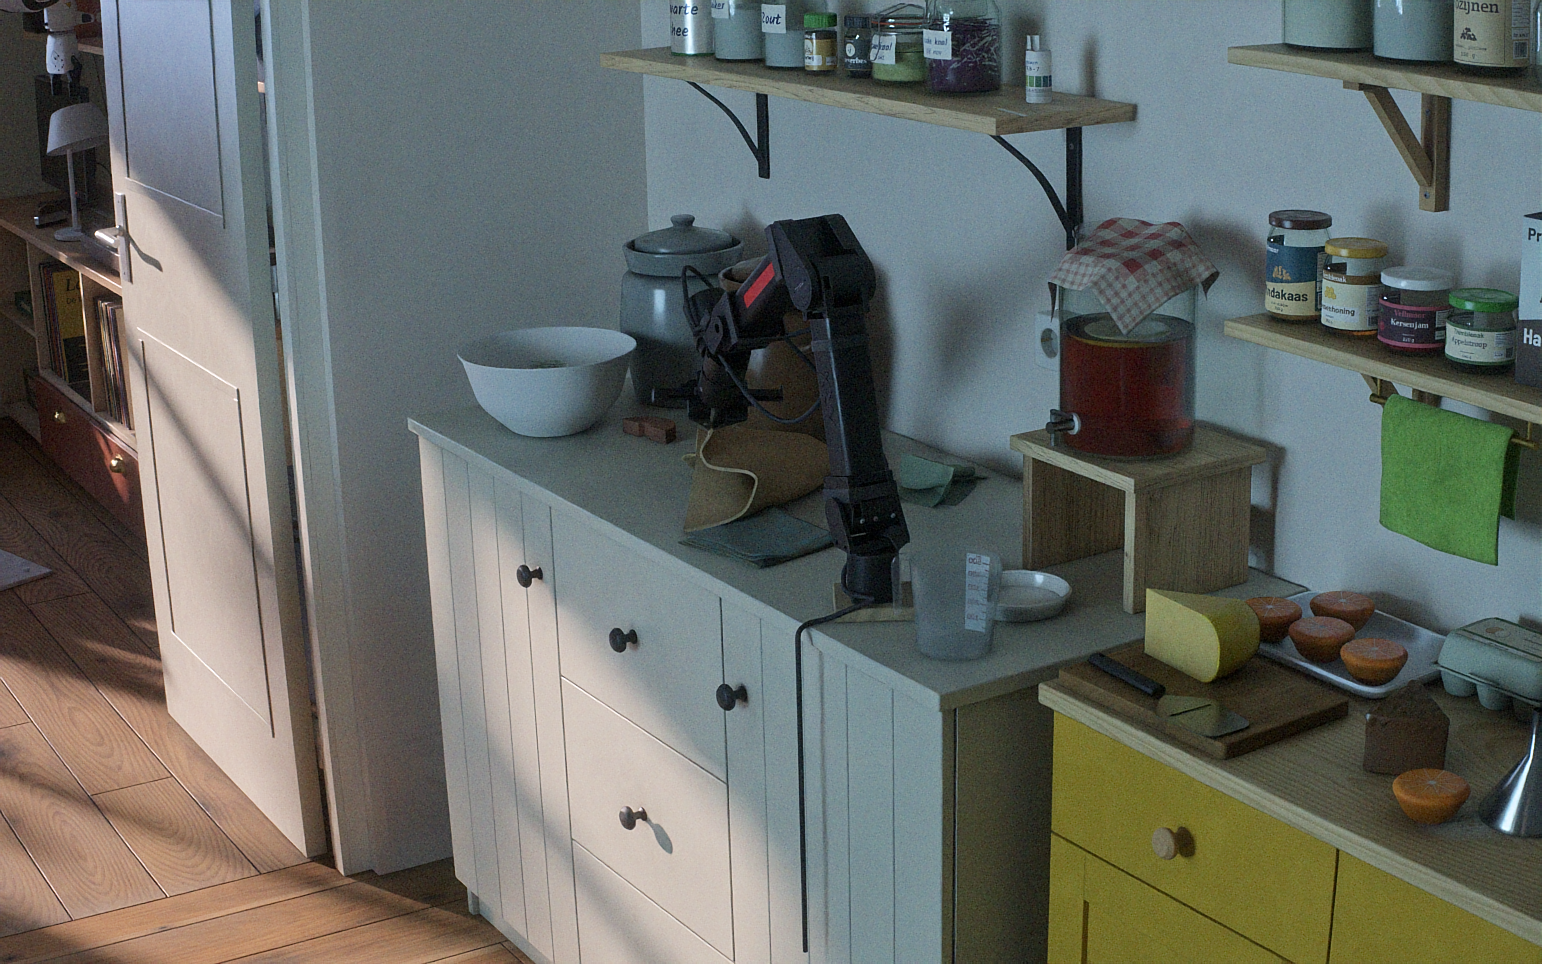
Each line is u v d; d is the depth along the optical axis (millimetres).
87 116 5872
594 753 3198
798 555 2846
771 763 2765
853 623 2617
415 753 3920
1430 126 2352
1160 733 2285
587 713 3193
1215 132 2681
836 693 2605
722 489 3028
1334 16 2279
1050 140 2952
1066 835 2454
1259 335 2388
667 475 3199
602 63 3485
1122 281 2551
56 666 4932
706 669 2864
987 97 2861
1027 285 3053
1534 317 2121
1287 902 2158
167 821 4154
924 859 2508
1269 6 2558
